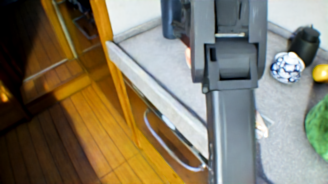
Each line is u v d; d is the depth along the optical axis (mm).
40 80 1798
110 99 1470
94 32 917
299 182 412
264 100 582
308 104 561
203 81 261
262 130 510
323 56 697
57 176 1354
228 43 228
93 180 1336
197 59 225
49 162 1429
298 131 503
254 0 206
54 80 1785
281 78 629
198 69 229
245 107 223
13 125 1645
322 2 617
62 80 1779
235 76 233
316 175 418
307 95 585
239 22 235
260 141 493
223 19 234
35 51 2125
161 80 658
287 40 790
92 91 1915
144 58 739
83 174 1366
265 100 582
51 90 1701
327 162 435
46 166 1406
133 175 1356
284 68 591
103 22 733
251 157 217
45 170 1384
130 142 1533
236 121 222
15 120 1588
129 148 1499
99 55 1061
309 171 427
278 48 753
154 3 831
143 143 1269
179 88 630
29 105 1628
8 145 1529
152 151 1167
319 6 633
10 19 2847
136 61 730
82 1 837
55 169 1391
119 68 803
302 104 563
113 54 777
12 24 2703
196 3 208
